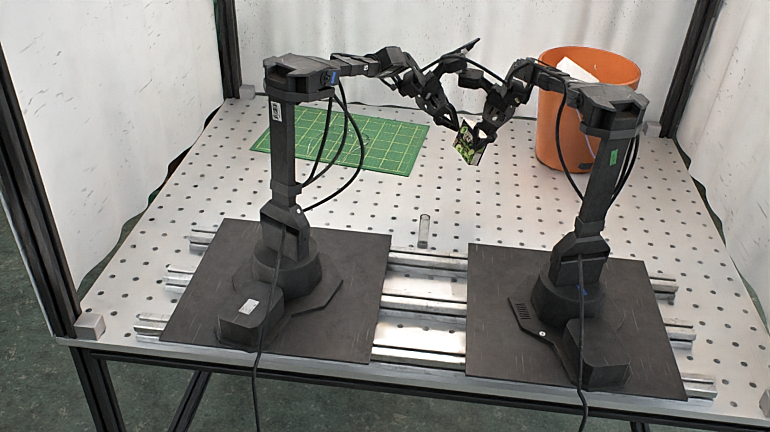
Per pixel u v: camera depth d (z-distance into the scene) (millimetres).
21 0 1080
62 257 1164
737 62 1626
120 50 1411
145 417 2127
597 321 1201
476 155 1495
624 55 1920
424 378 1204
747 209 1486
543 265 1280
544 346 1219
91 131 1321
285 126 1117
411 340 1279
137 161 1517
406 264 1438
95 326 1225
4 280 2616
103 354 1274
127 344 1237
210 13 1889
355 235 1465
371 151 1855
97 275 2665
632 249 1549
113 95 1393
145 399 2184
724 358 1280
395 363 1208
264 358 1225
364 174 1760
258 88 2127
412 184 1732
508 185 1750
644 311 1309
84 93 1281
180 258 1445
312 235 1458
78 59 1248
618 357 1132
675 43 1891
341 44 2000
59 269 1158
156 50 1594
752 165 1512
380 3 1913
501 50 1970
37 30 1127
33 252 1123
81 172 1309
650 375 1174
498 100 1405
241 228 1466
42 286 1168
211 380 2261
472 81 1395
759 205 1437
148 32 1542
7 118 979
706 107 1827
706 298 1420
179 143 1785
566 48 1824
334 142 1886
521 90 1366
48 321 1227
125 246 1470
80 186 1315
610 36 1904
